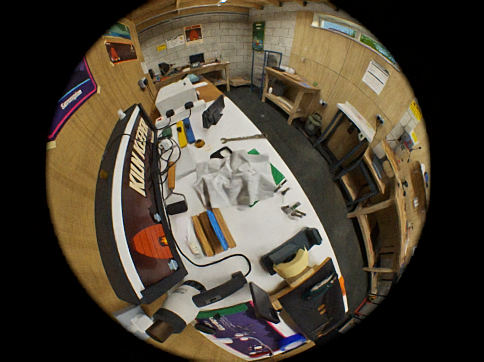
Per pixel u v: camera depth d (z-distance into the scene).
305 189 1.252
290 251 0.193
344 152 1.266
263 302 0.121
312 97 1.342
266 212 0.305
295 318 0.088
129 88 0.335
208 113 0.382
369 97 0.454
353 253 0.738
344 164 1.337
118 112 0.204
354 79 0.508
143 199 0.228
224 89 2.437
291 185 0.340
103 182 0.121
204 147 0.406
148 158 0.328
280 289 0.189
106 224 0.086
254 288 0.173
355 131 0.929
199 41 1.238
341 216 1.049
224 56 1.875
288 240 0.256
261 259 0.231
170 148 0.372
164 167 0.371
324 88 1.059
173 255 0.221
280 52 1.230
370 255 0.465
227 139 0.416
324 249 0.235
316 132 1.694
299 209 0.305
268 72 1.460
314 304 0.106
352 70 0.439
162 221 0.263
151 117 0.627
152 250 0.164
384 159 0.505
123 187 0.164
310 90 1.179
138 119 0.295
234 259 0.245
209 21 0.765
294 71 1.275
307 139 1.634
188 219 0.293
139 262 0.106
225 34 1.248
